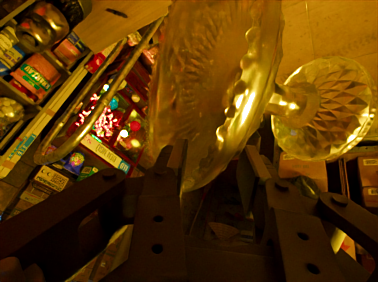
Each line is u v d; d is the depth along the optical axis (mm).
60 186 1562
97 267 2700
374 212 1149
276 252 51
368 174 1204
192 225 2708
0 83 1038
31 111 1200
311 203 80
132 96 1687
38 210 60
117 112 1777
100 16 427
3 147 1278
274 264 51
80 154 1359
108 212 77
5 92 1101
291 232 53
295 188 80
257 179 89
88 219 2852
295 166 1350
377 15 1079
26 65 1166
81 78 1638
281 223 55
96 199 67
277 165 1491
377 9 1058
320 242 50
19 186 1328
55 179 1534
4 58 1167
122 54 1776
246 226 2779
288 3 1153
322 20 1173
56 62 1257
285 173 1359
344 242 1013
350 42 1223
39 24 320
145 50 1342
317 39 1260
